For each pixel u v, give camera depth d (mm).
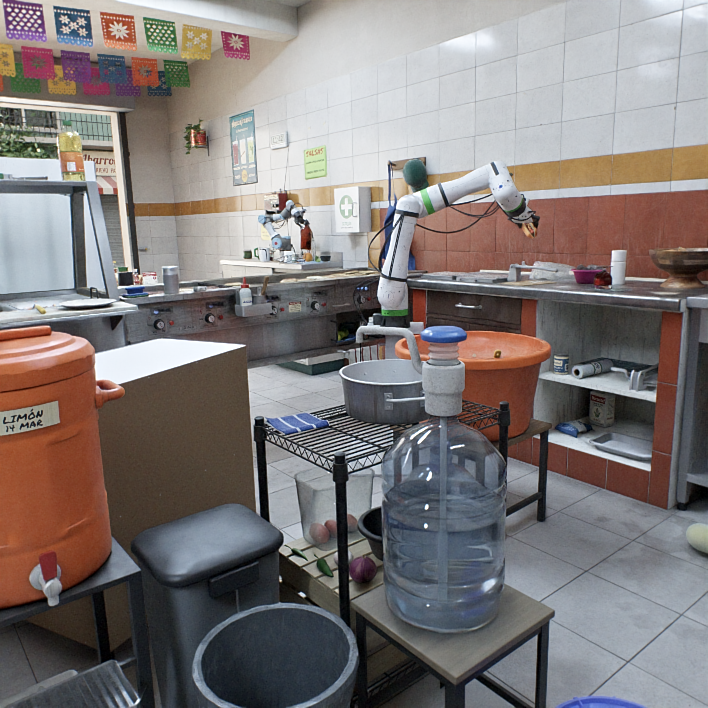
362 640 1399
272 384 4857
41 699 1143
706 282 2915
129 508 1715
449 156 4050
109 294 2647
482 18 3704
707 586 2057
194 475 1949
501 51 3624
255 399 4446
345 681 1123
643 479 2661
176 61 6283
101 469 1246
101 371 1801
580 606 1971
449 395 1257
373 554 1659
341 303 3435
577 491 2804
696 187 2896
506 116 3661
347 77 4732
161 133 7397
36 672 1739
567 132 3370
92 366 1201
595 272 2994
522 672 1689
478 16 3724
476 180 2878
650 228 3092
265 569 1445
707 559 2219
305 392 4597
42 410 1085
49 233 3113
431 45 4040
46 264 3137
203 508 1999
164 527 1504
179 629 1346
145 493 1766
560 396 3200
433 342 1236
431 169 4191
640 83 3028
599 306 3315
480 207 3910
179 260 7730
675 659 1722
